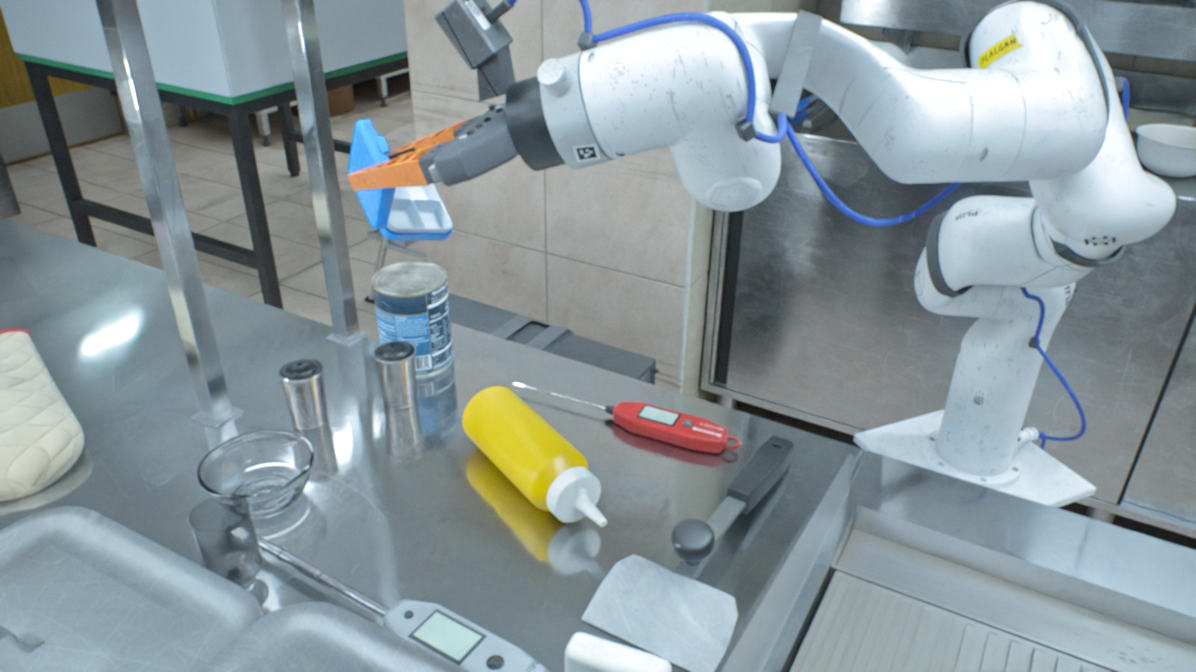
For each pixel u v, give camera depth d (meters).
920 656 0.728
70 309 1.236
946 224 0.969
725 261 2.234
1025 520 0.865
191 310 0.939
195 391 0.999
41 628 0.637
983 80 0.652
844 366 2.194
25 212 3.804
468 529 0.837
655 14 1.905
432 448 0.945
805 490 0.897
